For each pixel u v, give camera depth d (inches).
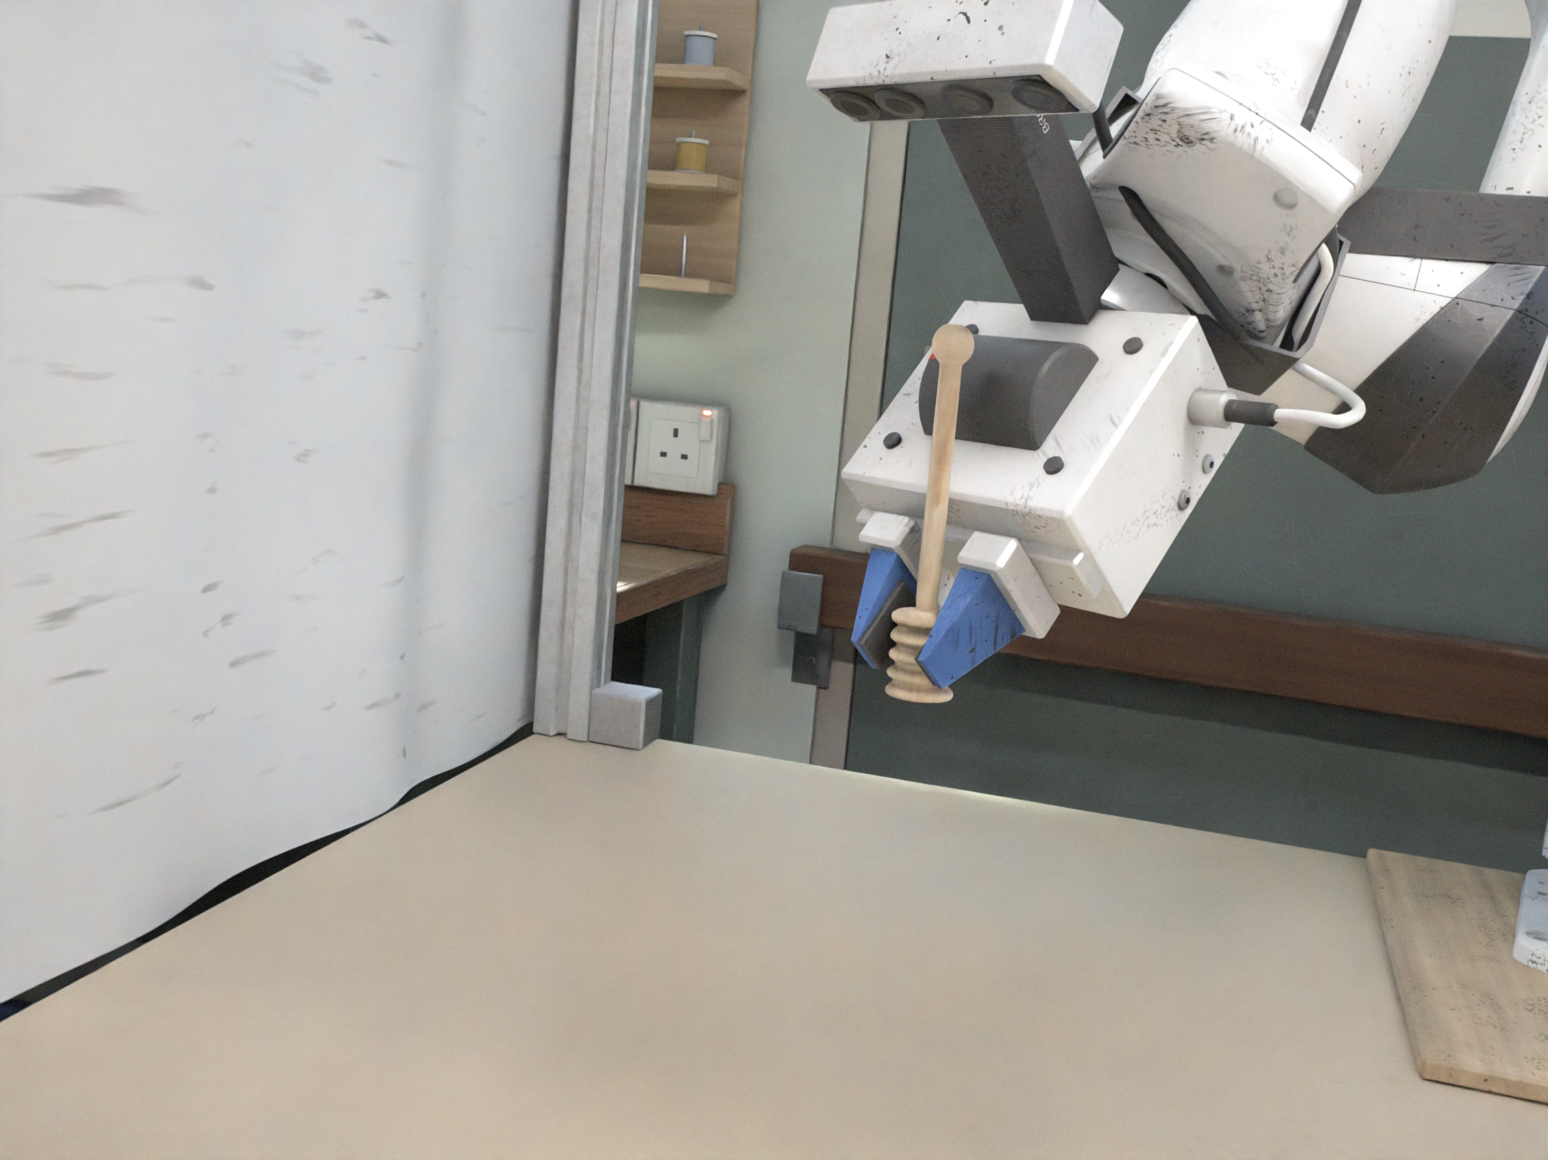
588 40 39.83
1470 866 37.67
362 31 31.09
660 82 59.06
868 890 33.60
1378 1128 25.17
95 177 24.59
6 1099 22.33
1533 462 52.65
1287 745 56.50
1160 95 17.36
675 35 59.77
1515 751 54.06
